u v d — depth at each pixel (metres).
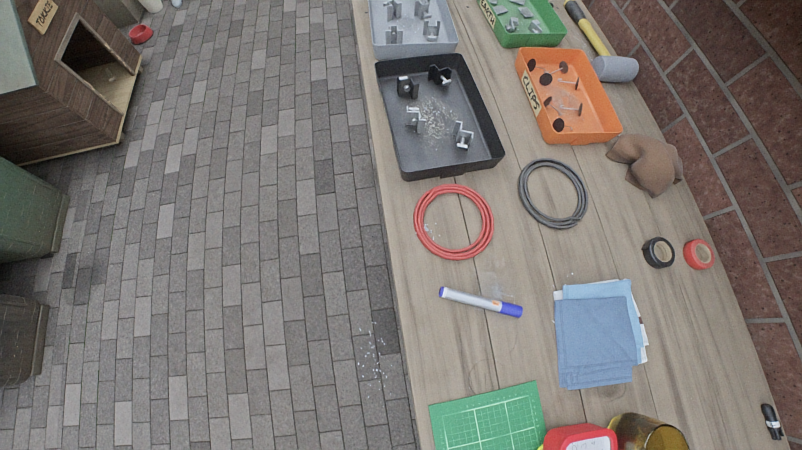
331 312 1.294
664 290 0.463
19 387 1.127
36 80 0.979
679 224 0.503
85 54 1.573
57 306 1.251
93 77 1.638
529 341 0.437
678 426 0.394
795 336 0.394
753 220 0.444
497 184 0.516
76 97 1.224
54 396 1.122
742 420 0.394
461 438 0.390
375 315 1.294
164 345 1.220
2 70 0.938
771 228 0.417
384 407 1.177
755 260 0.447
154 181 1.476
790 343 0.401
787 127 0.375
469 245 0.482
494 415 0.400
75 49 1.521
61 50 1.134
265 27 1.856
